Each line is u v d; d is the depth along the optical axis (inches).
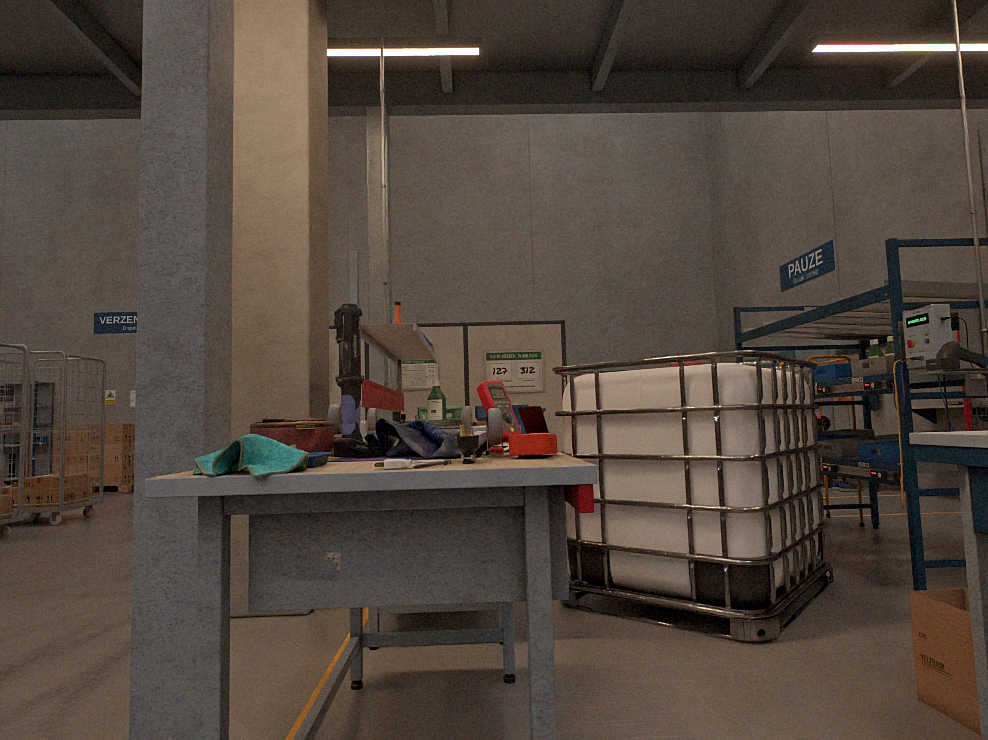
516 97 191.07
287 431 49.25
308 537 42.94
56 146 489.64
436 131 500.09
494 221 495.35
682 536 106.84
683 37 177.55
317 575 42.75
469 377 263.95
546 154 501.28
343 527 43.07
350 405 55.17
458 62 186.78
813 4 153.92
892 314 122.22
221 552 40.06
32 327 477.30
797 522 117.69
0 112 187.00
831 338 189.72
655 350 490.59
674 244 498.27
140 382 56.28
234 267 124.68
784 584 108.42
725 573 101.01
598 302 492.42
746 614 99.81
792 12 160.82
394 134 498.82
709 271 497.29
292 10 129.55
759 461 103.44
